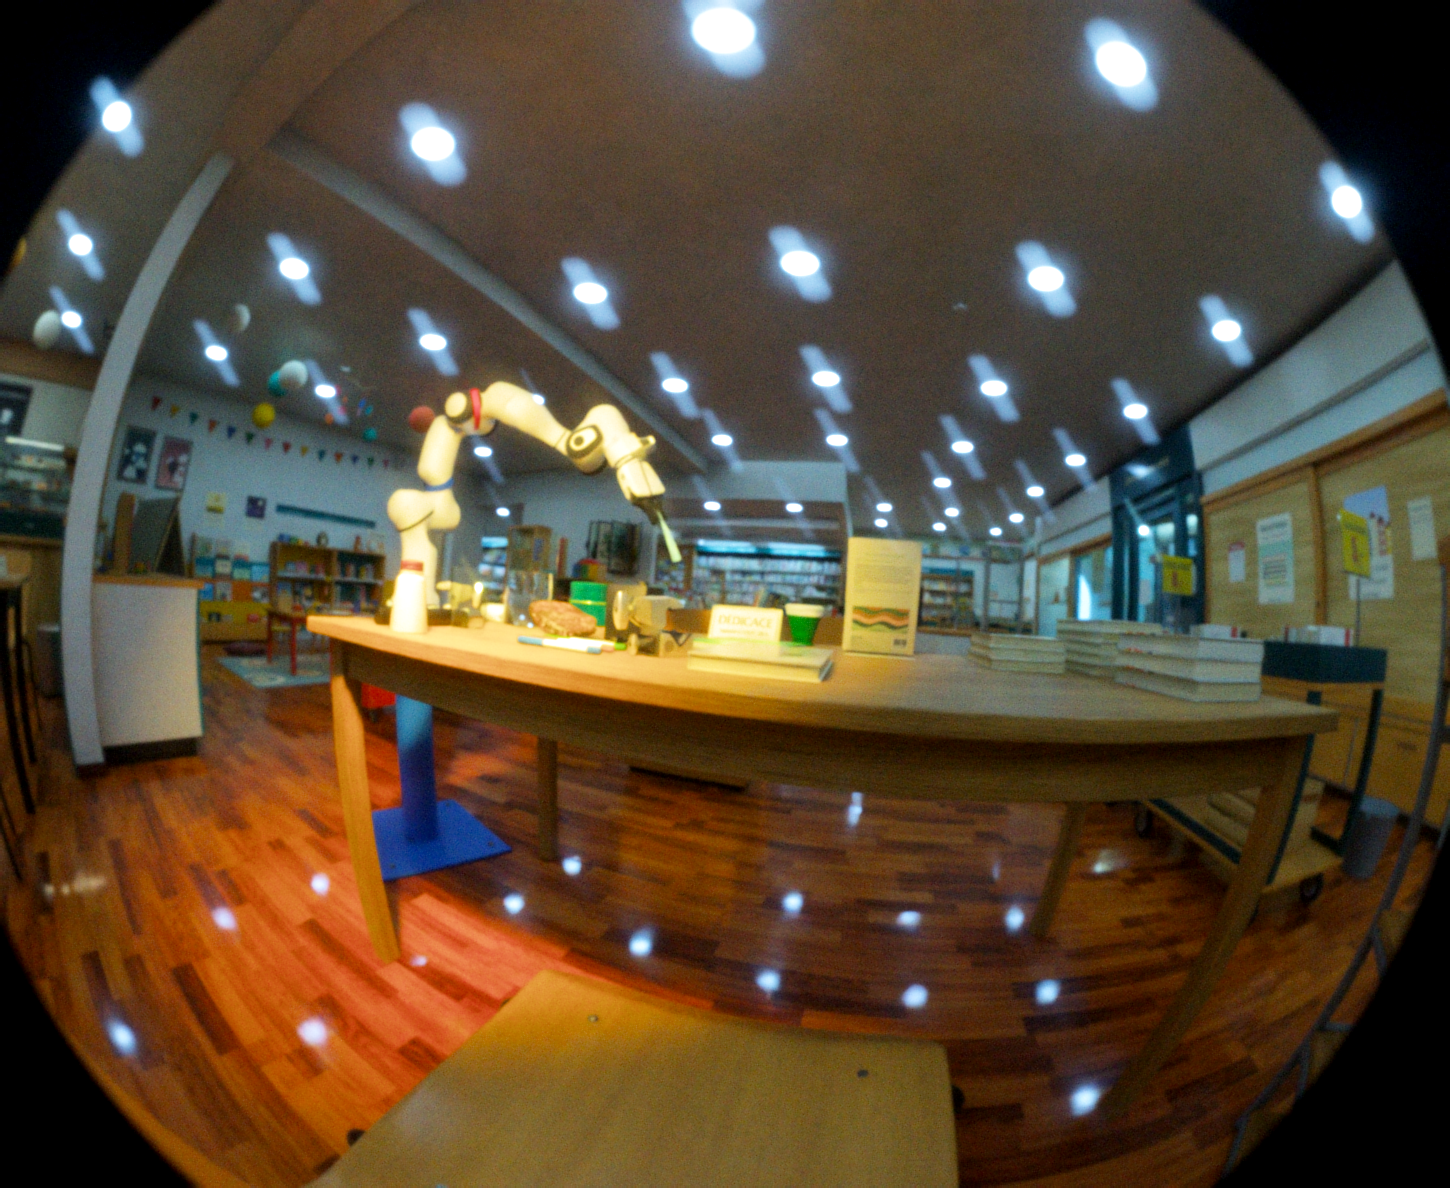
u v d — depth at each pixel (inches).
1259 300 40.72
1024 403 140.29
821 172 63.60
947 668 29.52
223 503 142.98
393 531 252.00
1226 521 88.56
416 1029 21.45
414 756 49.50
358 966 25.57
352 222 59.04
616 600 25.28
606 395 164.29
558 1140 6.93
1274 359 52.97
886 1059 10.58
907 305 102.86
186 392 110.34
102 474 27.29
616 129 55.22
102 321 43.54
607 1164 6.36
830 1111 8.56
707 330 129.70
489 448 255.04
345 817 27.69
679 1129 8.00
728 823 69.63
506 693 22.97
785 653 25.03
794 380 158.34
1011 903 42.65
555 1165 5.97
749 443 232.45
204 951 16.75
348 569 214.07
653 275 102.91
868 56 34.93
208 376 111.36
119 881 15.25
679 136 57.44
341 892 34.55
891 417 178.41
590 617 33.40
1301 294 27.99
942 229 71.84
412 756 49.39
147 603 39.90
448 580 301.10
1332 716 7.98
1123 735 12.78
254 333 96.08
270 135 27.40
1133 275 60.76
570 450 48.40
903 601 37.87
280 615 121.32
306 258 71.79
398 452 247.07
